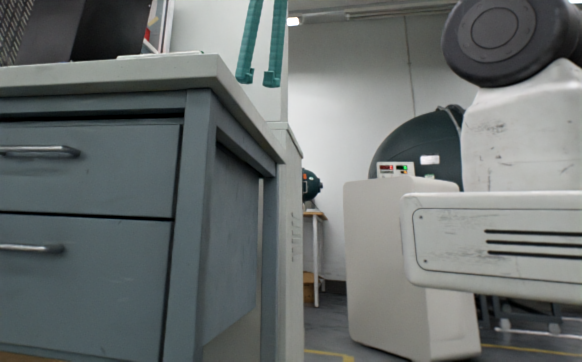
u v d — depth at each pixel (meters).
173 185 0.594
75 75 0.633
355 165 4.810
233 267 0.877
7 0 0.957
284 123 1.376
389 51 5.162
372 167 3.699
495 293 0.326
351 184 2.540
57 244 0.609
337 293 4.312
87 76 0.627
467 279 0.338
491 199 0.344
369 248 2.324
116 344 0.540
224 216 0.827
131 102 0.643
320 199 4.783
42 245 0.578
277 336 1.076
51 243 0.612
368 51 5.233
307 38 5.512
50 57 0.832
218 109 0.659
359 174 4.765
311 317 2.960
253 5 1.088
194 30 1.593
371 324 2.212
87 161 0.643
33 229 0.628
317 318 2.935
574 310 3.860
